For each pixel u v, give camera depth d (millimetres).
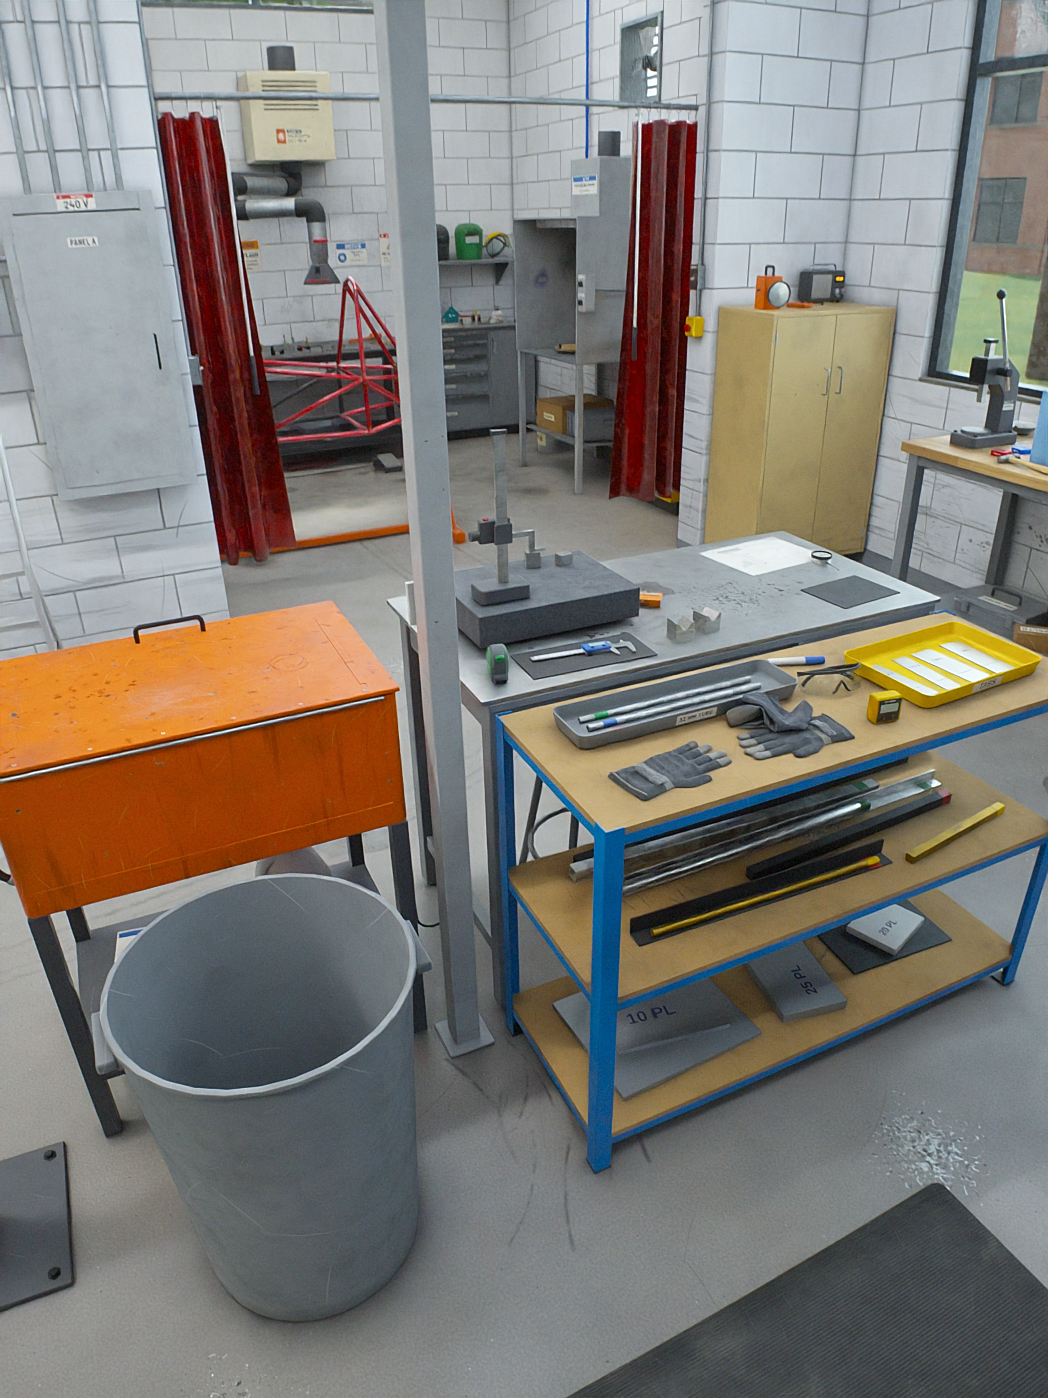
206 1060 1733
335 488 6673
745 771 1636
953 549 4450
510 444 7829
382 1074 1415
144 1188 1841
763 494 4532
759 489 4510
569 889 1938
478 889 2679
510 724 1803
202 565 3964
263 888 1690
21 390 3410
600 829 1490
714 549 2644
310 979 1782
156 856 1728
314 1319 1602
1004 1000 2245
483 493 6462
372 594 4778
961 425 4250
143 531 3810
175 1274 1681
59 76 3049
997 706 1829
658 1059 1983
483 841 2884
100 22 3037
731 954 1756
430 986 2342
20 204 3056
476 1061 2128
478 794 3118
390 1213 1586
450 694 1759
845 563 2525
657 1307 1620
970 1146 1888
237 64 6582
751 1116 1977
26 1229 1743
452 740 1804
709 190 4292
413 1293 1651
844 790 2190
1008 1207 1761
